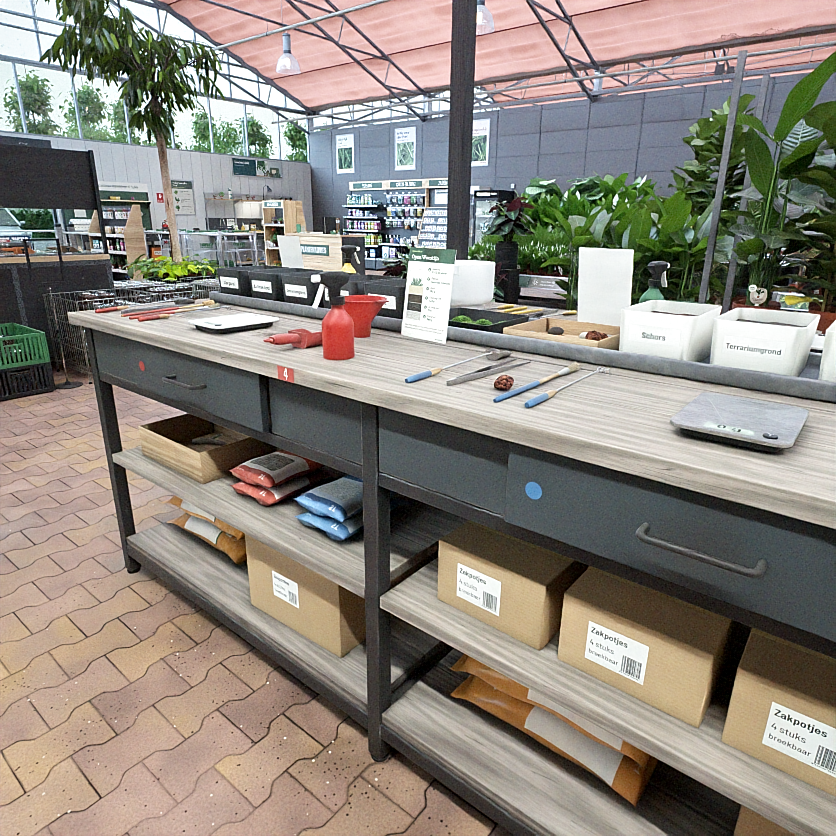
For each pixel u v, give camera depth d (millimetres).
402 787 1312
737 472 702
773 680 818
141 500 2623
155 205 12823
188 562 1887
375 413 1092
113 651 1711
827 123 2390
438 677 1425
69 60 4805
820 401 989
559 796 1134
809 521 652
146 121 5397
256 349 1327
